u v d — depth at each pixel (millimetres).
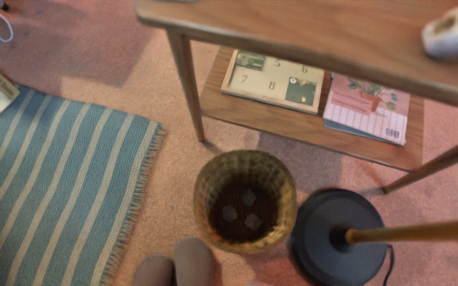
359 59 302
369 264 650
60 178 800
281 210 615
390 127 620
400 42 310
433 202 730
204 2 344
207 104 674
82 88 925
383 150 612
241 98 676
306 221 701
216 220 711
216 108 669
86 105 886
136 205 755
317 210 707
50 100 902
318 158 796
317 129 638
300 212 721
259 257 705
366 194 750
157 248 723
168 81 915
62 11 1081
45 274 695
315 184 768
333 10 331
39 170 812
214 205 715
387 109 637
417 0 335
